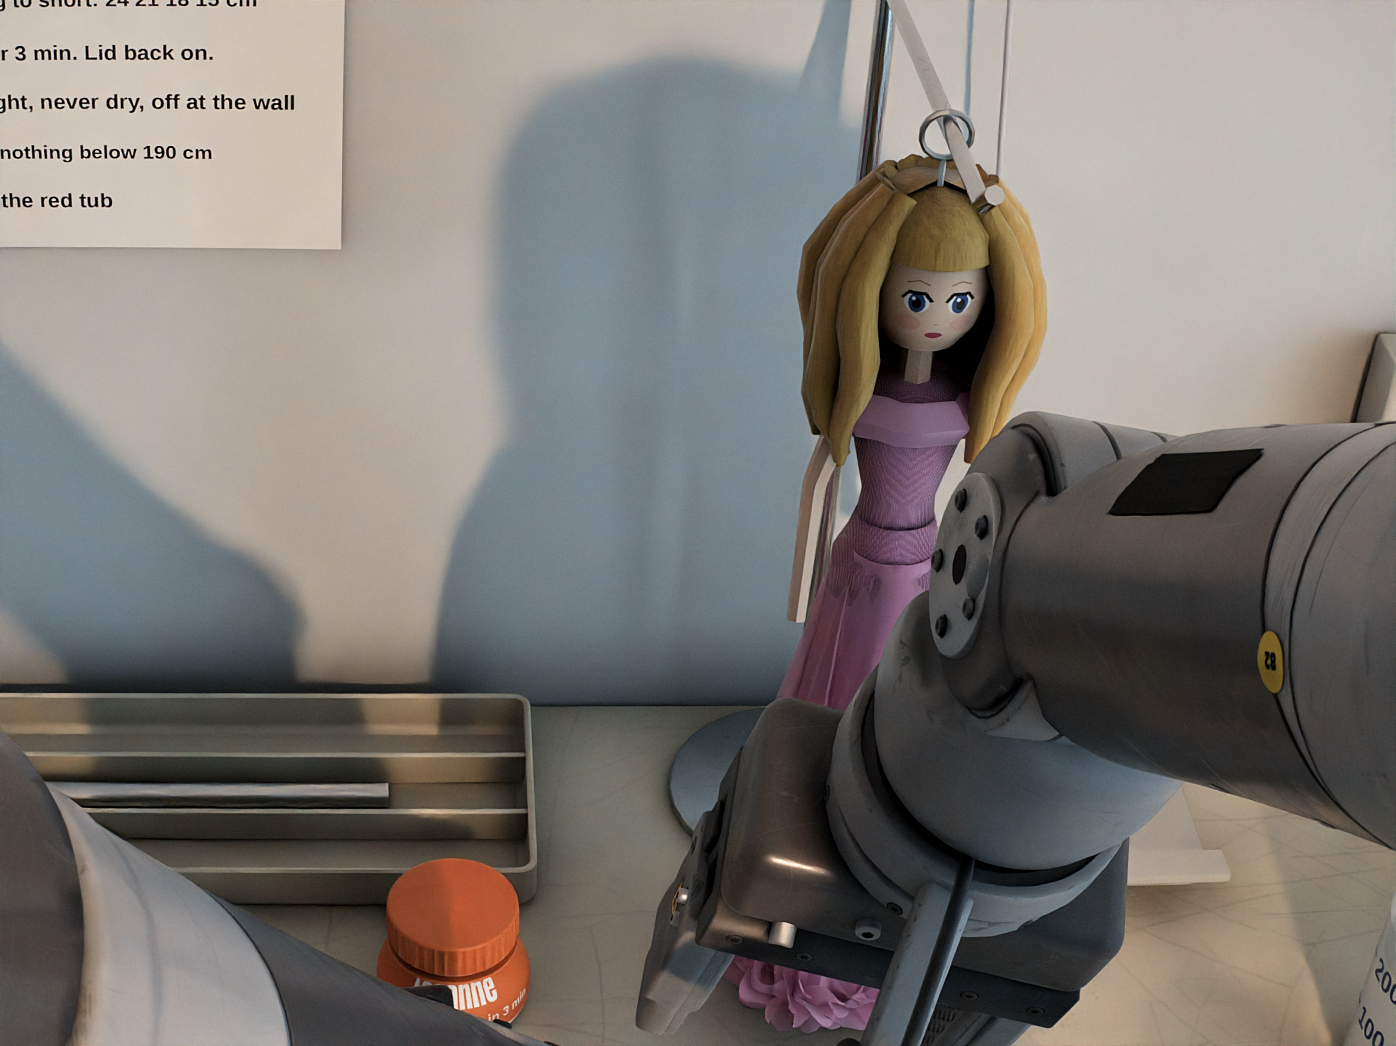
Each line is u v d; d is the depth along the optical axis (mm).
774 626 1026
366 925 921
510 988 871
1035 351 717
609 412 947
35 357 905
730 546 996
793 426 959
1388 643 274
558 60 845
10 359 904
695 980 590
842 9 841
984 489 436
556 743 1020
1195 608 339
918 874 493
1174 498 361
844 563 770
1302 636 302
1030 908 498
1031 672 415
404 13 827
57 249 875
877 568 763
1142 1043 896
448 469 958
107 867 281
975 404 724
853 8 841
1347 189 906
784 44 849
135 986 277
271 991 321
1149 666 359
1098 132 882
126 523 960
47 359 906
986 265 691
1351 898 970
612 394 942
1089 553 385
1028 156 887
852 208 696
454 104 853
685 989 595
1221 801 1017
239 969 312
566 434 952
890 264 693
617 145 870
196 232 873
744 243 902
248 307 900
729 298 917
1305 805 328
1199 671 339
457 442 950
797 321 927
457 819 952
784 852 517
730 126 869
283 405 931
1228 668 328
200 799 957
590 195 883
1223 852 990
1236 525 333
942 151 883
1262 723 321
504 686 1034
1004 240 688
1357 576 288
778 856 516
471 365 927
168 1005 287
